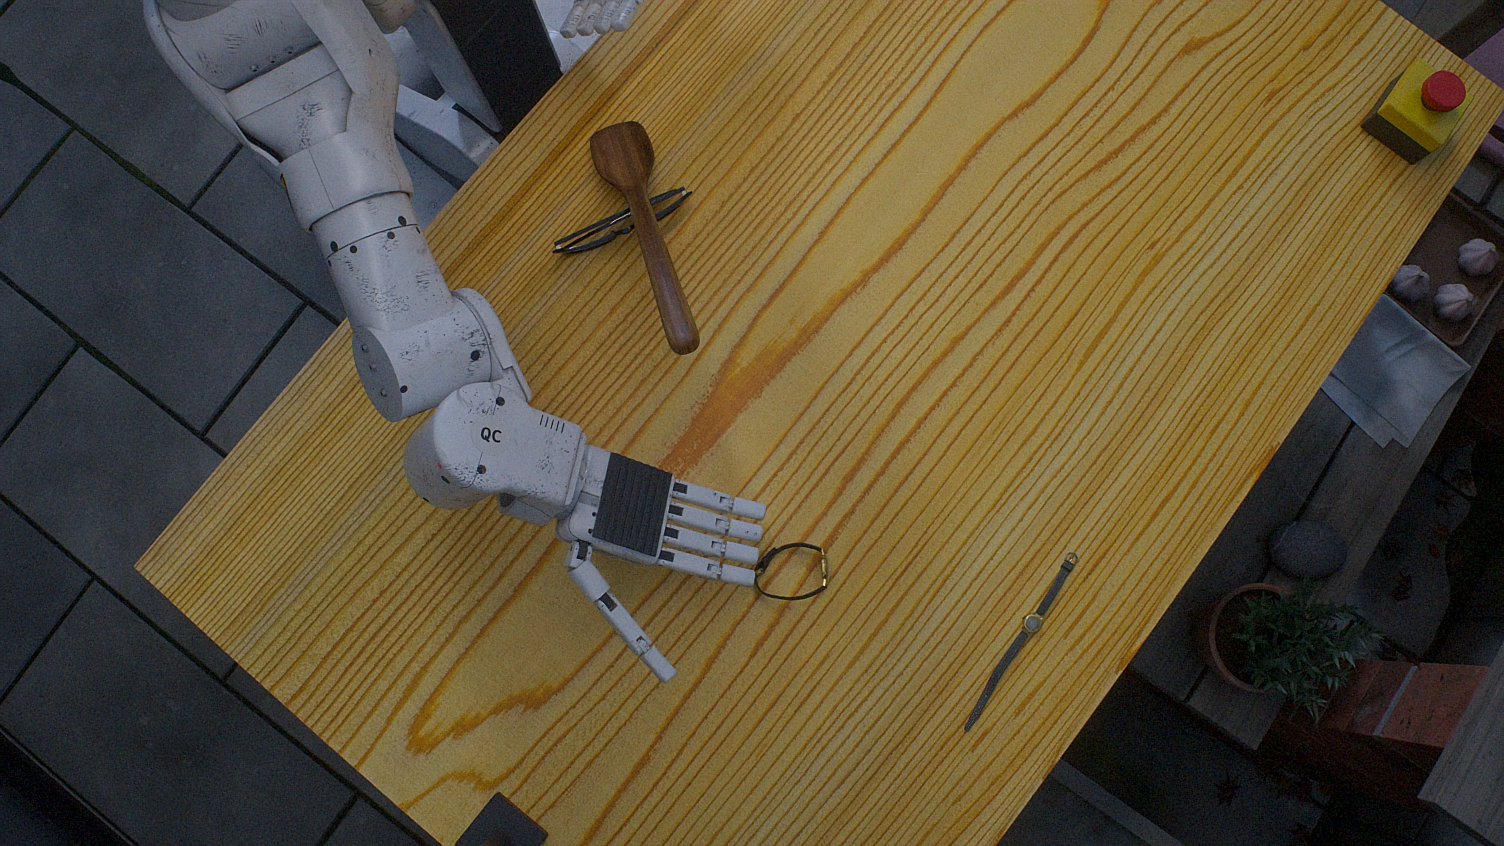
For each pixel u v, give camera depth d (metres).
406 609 0.986
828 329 1.034
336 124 0.773
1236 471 1.010
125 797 1.721
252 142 0.800
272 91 0.767
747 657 0.979
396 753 0.963
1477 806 0.946
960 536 0.999
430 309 0.799
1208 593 1.368
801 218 1.055
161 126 1.938
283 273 1.885
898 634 0.983
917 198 1.059
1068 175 1.063
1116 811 1.610
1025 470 1.010
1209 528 1.000
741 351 1.030
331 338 1.033
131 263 1.889
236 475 1.009
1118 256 1.048
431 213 1.506
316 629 0.983
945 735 0.966
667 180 1.062
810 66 1.084
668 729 0.967
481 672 0.976
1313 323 1.036
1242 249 1.050
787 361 1.029
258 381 1.850
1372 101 1.080
